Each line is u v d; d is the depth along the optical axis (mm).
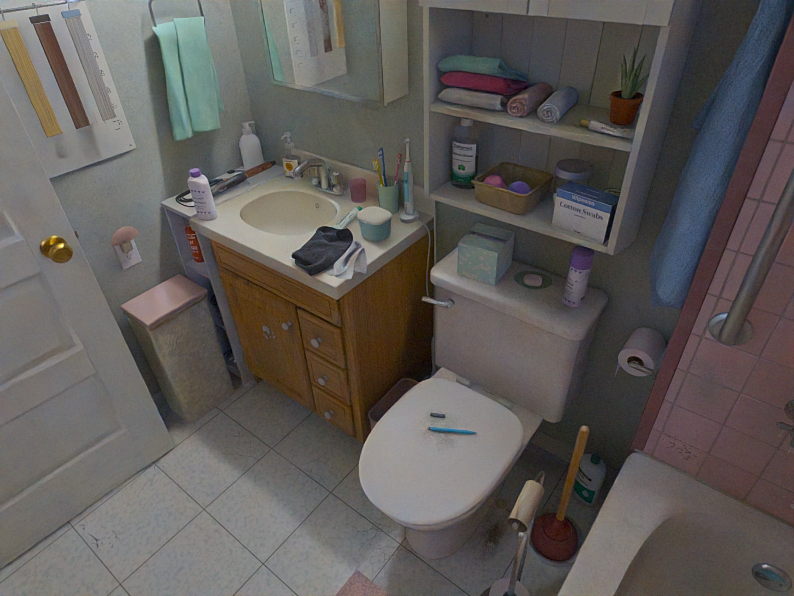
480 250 1415
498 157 1426
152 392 2095
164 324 1795
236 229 1650
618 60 1124
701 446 1304
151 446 1896
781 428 1072
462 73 1195
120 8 1523
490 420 1484
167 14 1633
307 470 1887
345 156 1806
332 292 1404
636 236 1302
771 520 1266
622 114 1082
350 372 1656
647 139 1031
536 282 1427
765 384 1123
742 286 988
